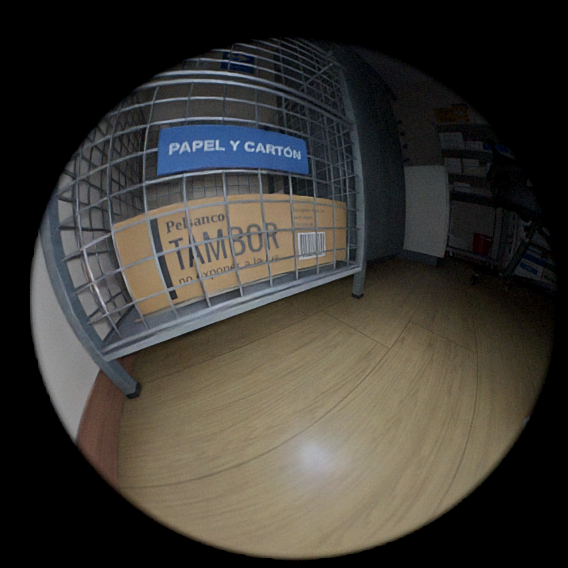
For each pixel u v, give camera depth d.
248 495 0.054
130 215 0.270
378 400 0.146
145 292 0.152
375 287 0.474
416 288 0.444
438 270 0.662
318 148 0.379
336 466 0.083
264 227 0.194
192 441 0.098
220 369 0.213
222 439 0.110
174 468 0.058
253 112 0.352
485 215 0.698
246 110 0.330
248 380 0.196
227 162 0.121
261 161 0.143
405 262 0.830
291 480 0.073
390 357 0.207
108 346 0.097
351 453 0.093
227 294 0.252
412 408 0.120
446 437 0.064
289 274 0.331
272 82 0.068
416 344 0.218
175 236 0.156
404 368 0.180
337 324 0.309
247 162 0.134
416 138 0.910
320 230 0.290
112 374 0.097
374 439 0.101
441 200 0.529
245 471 0.079
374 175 0.451
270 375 0.204
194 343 0.271
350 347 0.244
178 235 0.158
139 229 0.119
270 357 0.239
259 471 0.081
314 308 0.379
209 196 0.478
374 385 0.168
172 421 0.114
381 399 0.146
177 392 0.159
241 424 0.132
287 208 0.234
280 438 0.118
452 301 0.330
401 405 0.129
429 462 0.050
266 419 0.140
